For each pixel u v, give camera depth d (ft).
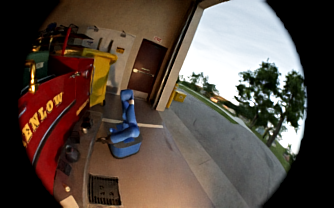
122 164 2.858
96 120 2.523
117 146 2.722
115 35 6.071
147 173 2.910
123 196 1.572
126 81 8.792
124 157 3.156
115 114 5.855
